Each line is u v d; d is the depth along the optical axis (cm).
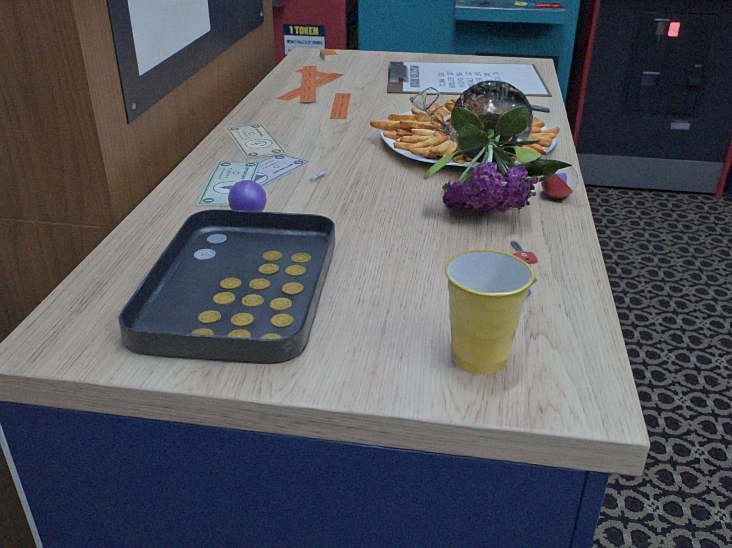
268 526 70.7
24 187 97.9
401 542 68.8
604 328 71.9
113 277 79.8
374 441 62.6
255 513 70.0
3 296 108.7
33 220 100.7
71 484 72.2
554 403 62.2
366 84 144.1
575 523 64.6
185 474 68.7
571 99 321.2
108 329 71.3
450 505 65.2
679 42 282.5
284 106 131.8
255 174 104.1
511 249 85.8
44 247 102.7
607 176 315.1
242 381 64.6
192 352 66.6
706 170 306.9
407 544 68.9
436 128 112.4
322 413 61.9
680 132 300.7
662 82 291.2
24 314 109.9
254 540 72.2
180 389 63.6
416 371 65.9
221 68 134.1
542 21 257.7
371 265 82.4
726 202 307.9
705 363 212.2
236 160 109.3
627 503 167.0
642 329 226.9
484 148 92.8
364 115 127.7
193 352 66.6
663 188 313.9
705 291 246.4
